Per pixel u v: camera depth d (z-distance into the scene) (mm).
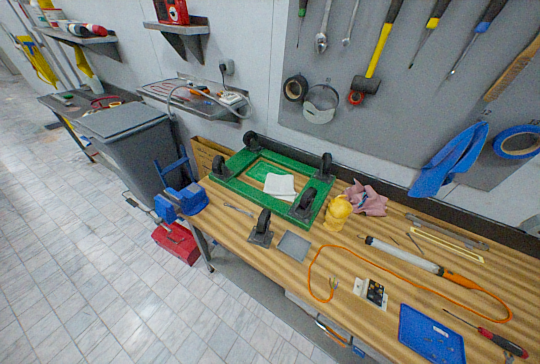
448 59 613
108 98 1945
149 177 1664
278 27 840
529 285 709
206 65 1177
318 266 726
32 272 1477
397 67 690
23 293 1372
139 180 1592
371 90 723
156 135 1544
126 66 1661
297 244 786
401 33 636
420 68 659
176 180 1960
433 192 795
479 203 807
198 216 870
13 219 1811
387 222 893
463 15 549
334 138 979
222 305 1373
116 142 1310
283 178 1070
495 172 709
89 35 1390
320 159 1090
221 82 1190
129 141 1382
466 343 575
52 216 1854
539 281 722
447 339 577
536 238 751
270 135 1220
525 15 496
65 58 2128
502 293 684
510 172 687
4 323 1244
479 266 755
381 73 725
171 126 1829
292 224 861
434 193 796
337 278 697
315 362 1174
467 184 779
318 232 836
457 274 693
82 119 1409
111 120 1418
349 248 787
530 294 686
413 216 889
